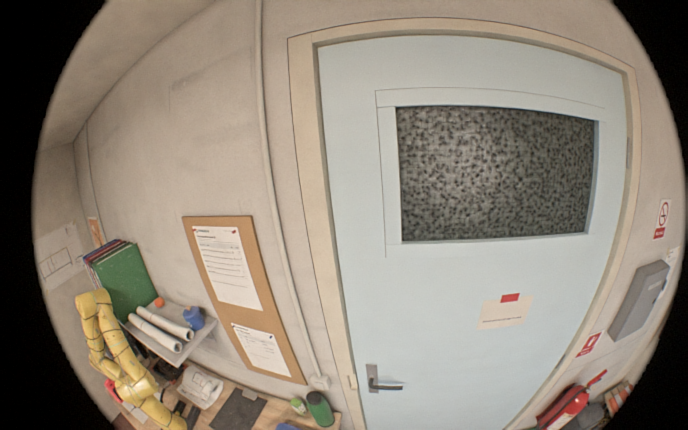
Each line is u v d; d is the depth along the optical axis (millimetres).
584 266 477
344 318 654
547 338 573
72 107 446
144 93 547
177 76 507
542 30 313
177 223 673
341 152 523
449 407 771
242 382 976
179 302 841
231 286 681
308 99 474
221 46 460
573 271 490
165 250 742
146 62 508
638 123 288
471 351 636
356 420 886
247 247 613
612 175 384
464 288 569
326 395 827
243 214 596
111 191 758
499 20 335
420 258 566
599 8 208
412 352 675
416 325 634
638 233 373
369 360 722
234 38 449
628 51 220
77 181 921
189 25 447
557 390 629
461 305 587
